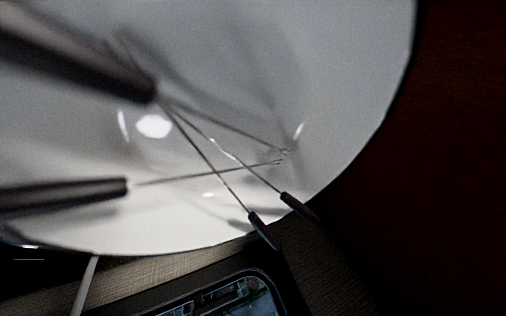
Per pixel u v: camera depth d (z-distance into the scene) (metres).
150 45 0.080
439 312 0.187
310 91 0.138
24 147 0.053
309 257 0.348
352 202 0.305
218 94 0.115
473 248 0.147
